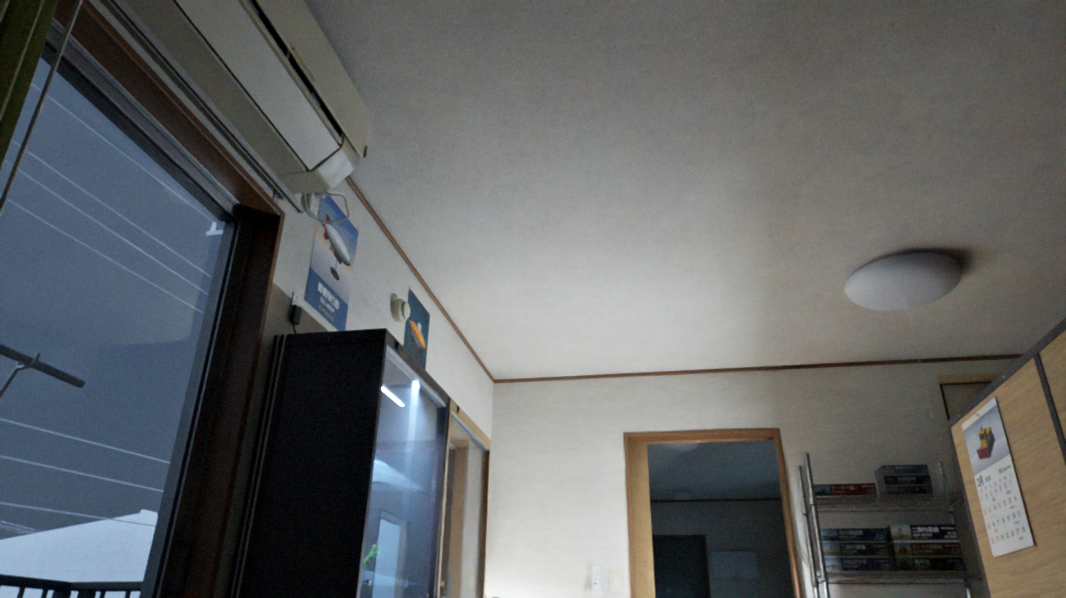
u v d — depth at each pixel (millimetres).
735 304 3631
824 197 2770
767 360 4320
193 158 1927
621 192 2756
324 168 2120
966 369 4200
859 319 3774
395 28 2042
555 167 2619
